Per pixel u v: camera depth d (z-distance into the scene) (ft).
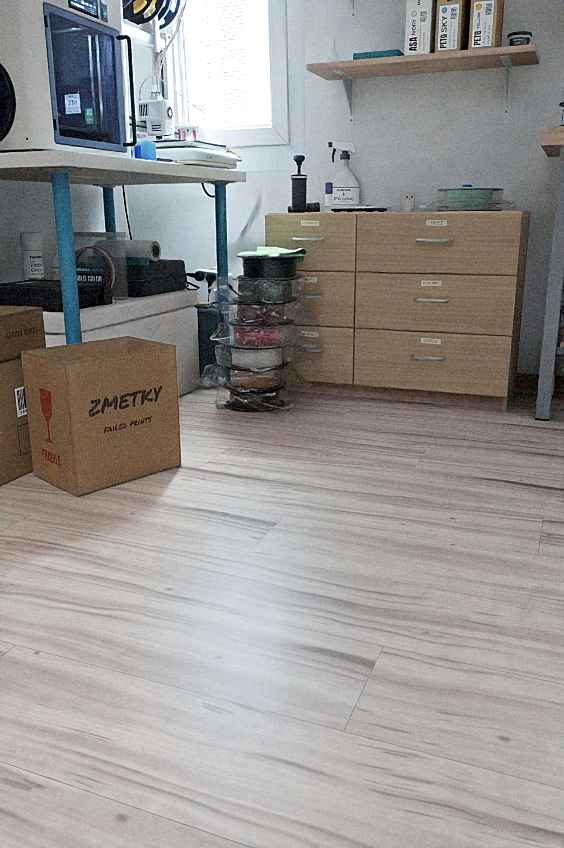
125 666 3.263
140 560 4.265
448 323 7.314
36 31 5.410
